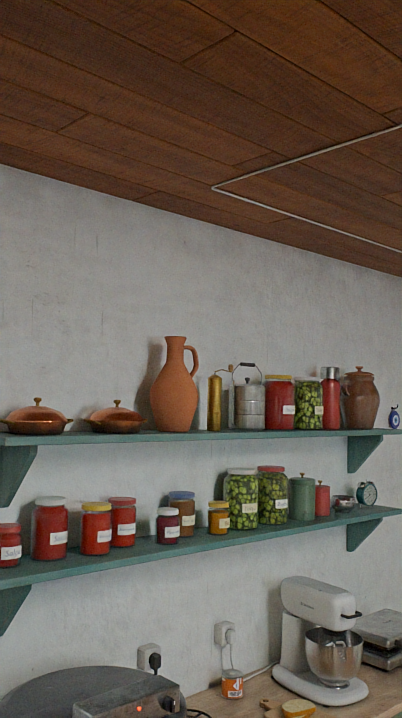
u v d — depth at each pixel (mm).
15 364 1822
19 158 1760
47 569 1662
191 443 2265
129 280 2106
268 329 2563
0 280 1800
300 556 2648
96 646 1973
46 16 1101
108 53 1213
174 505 2099
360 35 1135
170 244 2231
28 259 1861
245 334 2472
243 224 2356
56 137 1611
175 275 2241
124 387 2077
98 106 1436
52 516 1750
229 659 2354
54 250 1920
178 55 1213
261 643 2472
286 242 2603
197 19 1097
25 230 1858
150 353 2154
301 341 2700
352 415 2719
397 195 1987
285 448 2608
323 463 2776
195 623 2248
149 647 2071
